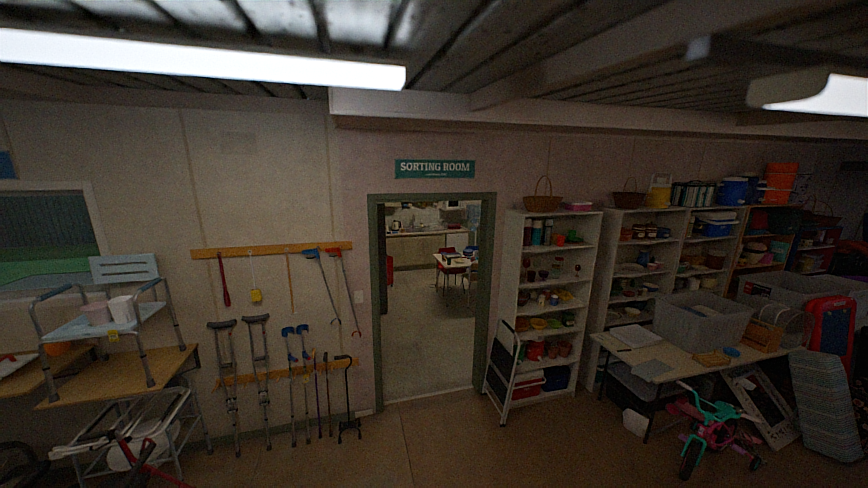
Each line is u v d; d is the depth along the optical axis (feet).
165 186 6.551
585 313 9.371
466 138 8.028
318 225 7.582
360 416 9.264
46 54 2.671
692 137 9.716
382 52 3.888
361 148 7.403
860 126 9.026
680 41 2.160
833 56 2.295
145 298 6.977
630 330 9.789
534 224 8.443
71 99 5.557
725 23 1.904
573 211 8.555
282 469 7.665
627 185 9.777
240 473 7.560
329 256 7.628
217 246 7.102
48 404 5.578
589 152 9.123
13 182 5.882
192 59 2.894
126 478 4.973
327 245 7.694
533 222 8.473
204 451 8.130
